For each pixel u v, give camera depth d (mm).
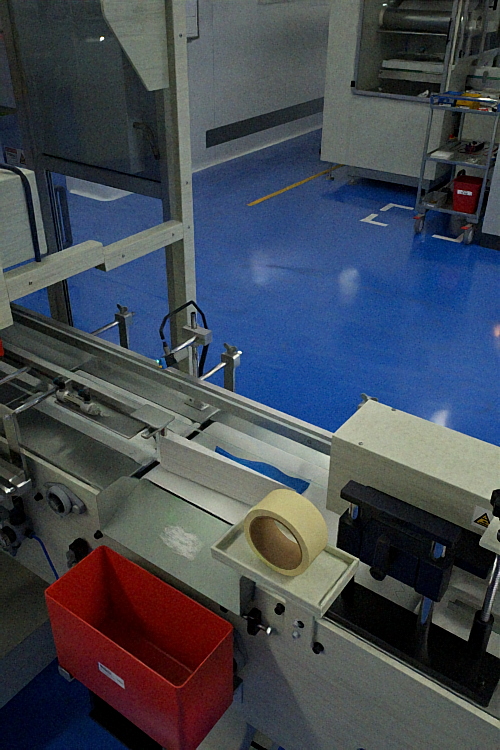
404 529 942
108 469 1299
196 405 1477
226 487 1221
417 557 899
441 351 3398
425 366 3274
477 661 946
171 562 1158
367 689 1016
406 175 5460
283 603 1050
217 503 1219
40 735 1741
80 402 1280
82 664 1168
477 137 5256
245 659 1169
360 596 1037
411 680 948
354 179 5932
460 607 994
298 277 4159
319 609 829
